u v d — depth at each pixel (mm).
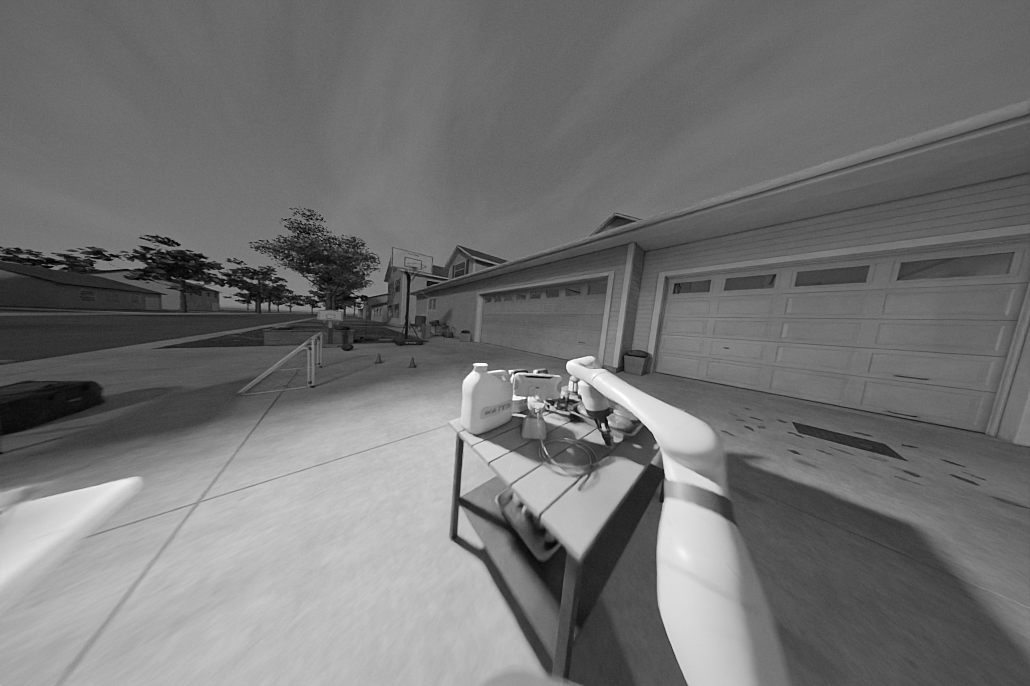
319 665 473
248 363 3042
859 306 2394
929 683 492
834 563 744
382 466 1106
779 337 2827
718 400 2482
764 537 827
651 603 610
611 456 574
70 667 456
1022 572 747
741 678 164
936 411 2075
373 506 872
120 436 1240
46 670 448
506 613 573
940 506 1033
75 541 249
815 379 2606
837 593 657
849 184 1952
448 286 9313
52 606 542
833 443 1601
